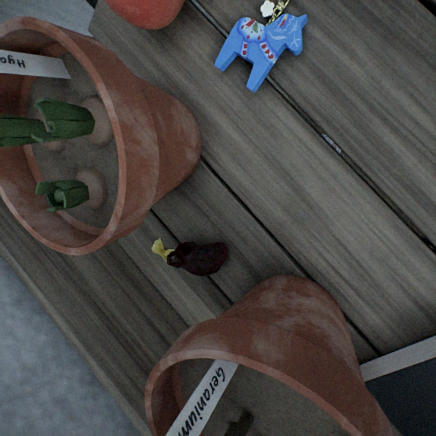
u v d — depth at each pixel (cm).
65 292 31.4
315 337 18.8
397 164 22.7
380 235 24.9
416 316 25.5
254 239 30.7
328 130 24.3
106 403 29.6
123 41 30.6
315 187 26.1
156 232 36.9
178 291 38.4
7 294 30.1
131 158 16.4
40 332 29.8
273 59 23.4
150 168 18.2
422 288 24.6
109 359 30.0
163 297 39.9
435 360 23.3
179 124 24.2
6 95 21.9
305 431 18.8
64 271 32.9
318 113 24.2
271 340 16.2
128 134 16.0
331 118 23.9
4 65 16.9
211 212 32.2
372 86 21.9
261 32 23.3
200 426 14.9
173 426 14.2
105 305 33.5
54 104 16.5
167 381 22.7
